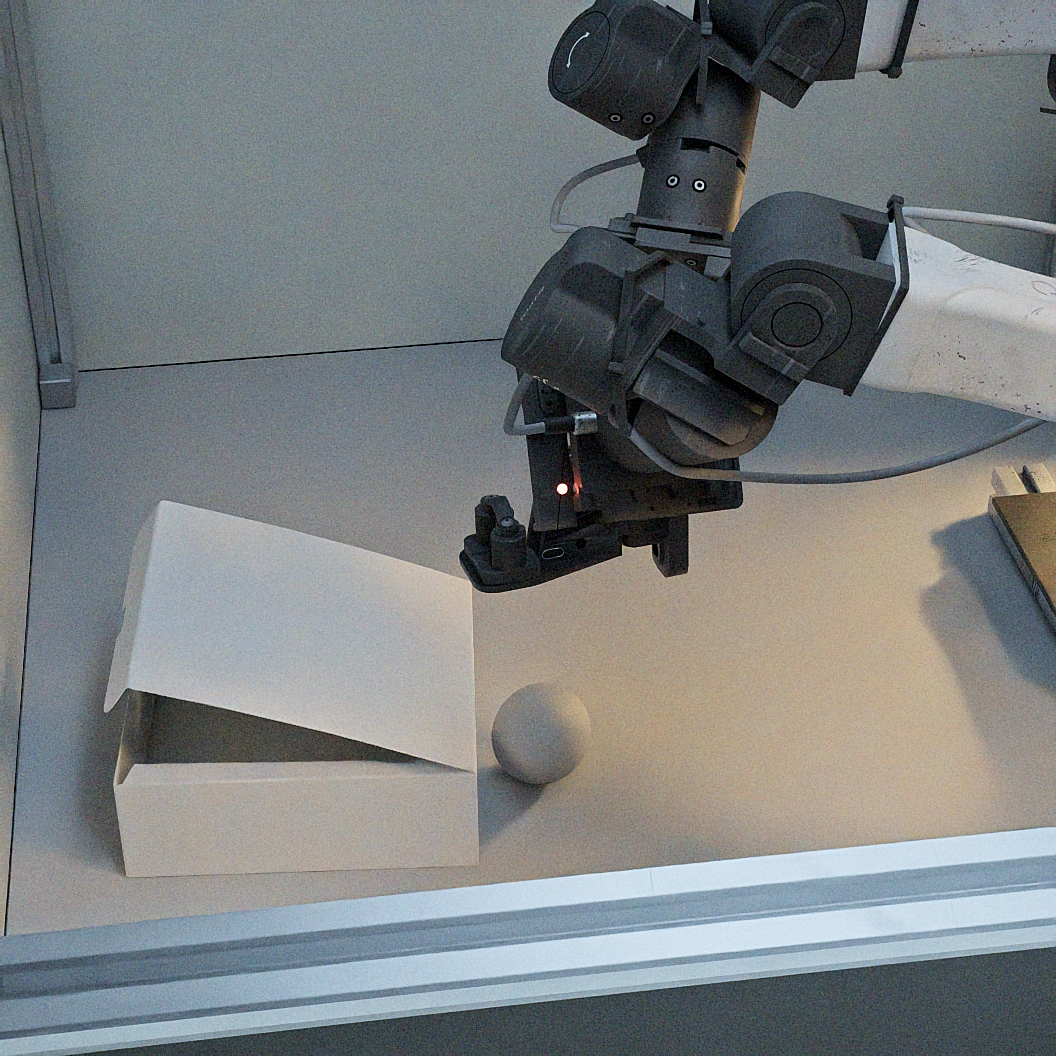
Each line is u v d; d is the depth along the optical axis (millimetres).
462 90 1861
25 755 1537
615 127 1270
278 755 1533
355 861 1436
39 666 1617
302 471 1823
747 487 1797
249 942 479
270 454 1844
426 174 1898
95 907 1416
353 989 467
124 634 1423
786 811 1482
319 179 1887
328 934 481
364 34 1823
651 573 1702
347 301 1954
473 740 1424
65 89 1815
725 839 1461
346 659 1441
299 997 465
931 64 1906
